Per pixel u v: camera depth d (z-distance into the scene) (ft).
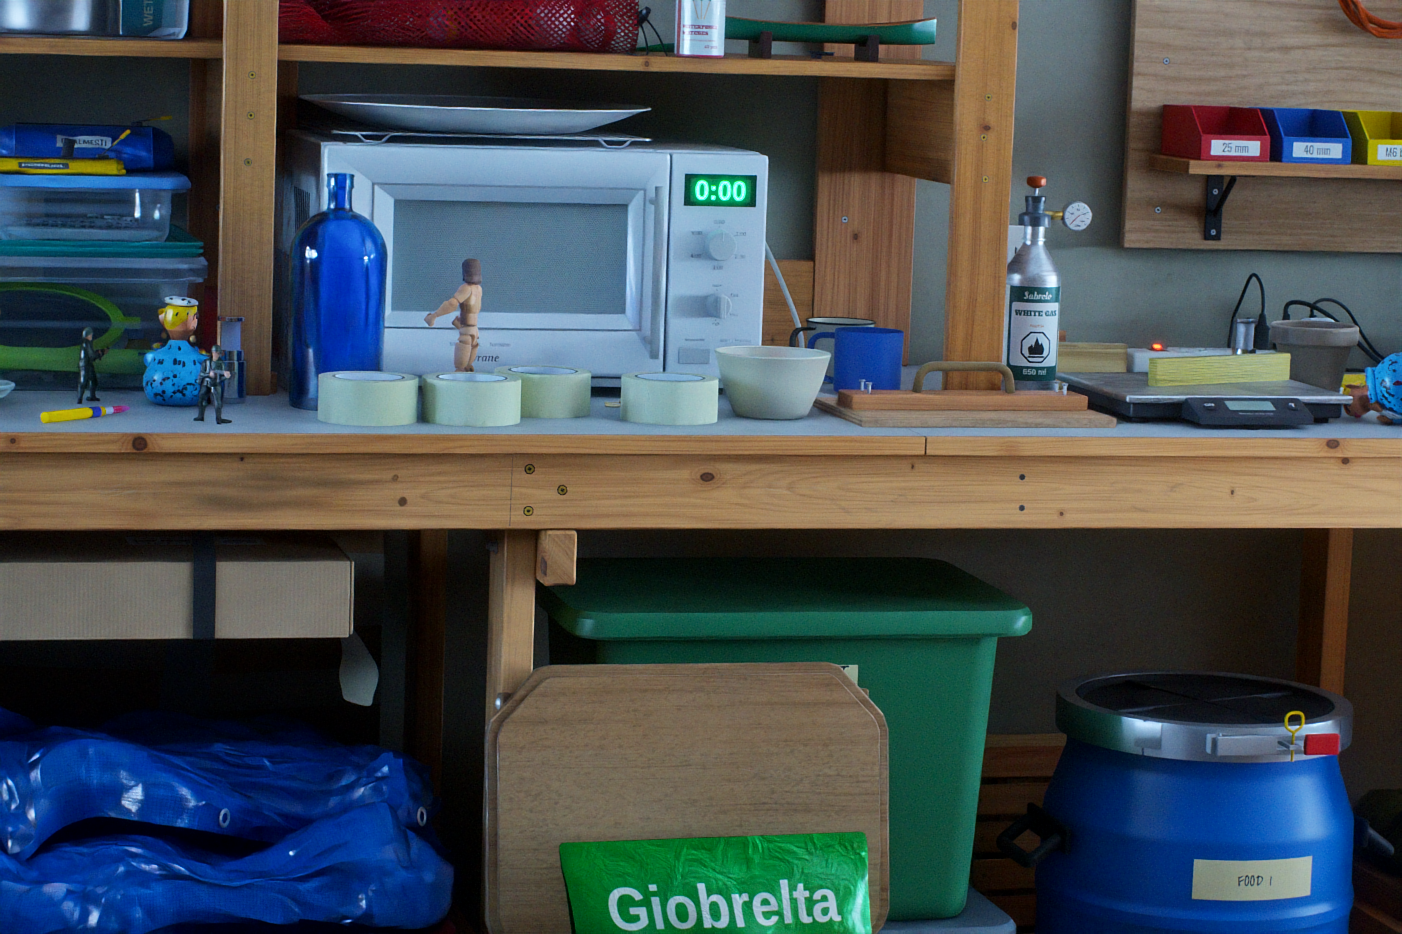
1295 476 13.966
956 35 15.930
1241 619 16.657
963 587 14.406
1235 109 16.046
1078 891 14.593
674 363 14.385
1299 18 16.178
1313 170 15.767
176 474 12.903
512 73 15.470
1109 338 16.305
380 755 13.971
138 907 13.086
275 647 14.628
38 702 14.414
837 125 15.783
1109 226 16.230
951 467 13.616
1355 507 14.047
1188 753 14.296
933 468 13.599
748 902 13.030
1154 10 16.004
